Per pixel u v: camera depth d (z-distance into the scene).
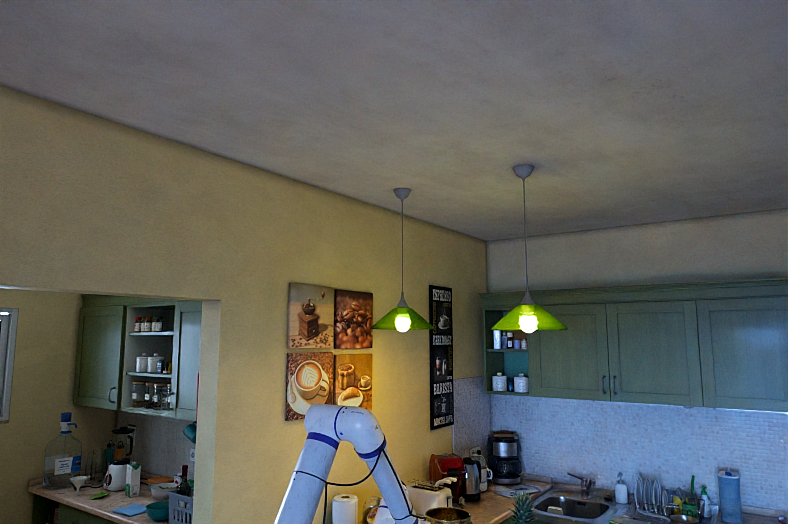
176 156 2.159
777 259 3.270
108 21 1.344
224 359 2.268
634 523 3.110
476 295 4.162
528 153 2.300
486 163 2.431
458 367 3.852
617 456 3.648
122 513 3.178
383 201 3.103
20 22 1.348
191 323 3.357
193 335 3.333
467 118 1.935
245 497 2.299
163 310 4.028
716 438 3.342
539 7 1.287
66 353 4.062
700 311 3.161
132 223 1.990
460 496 3.442
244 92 1.731
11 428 3.741
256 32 1.392
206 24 1.356
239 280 2.362
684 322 3.209
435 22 1.348
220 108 1.851
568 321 3.594
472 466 3.472
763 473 3.192
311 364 2.650
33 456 3.835
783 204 3.172
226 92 1.731
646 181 2.709
